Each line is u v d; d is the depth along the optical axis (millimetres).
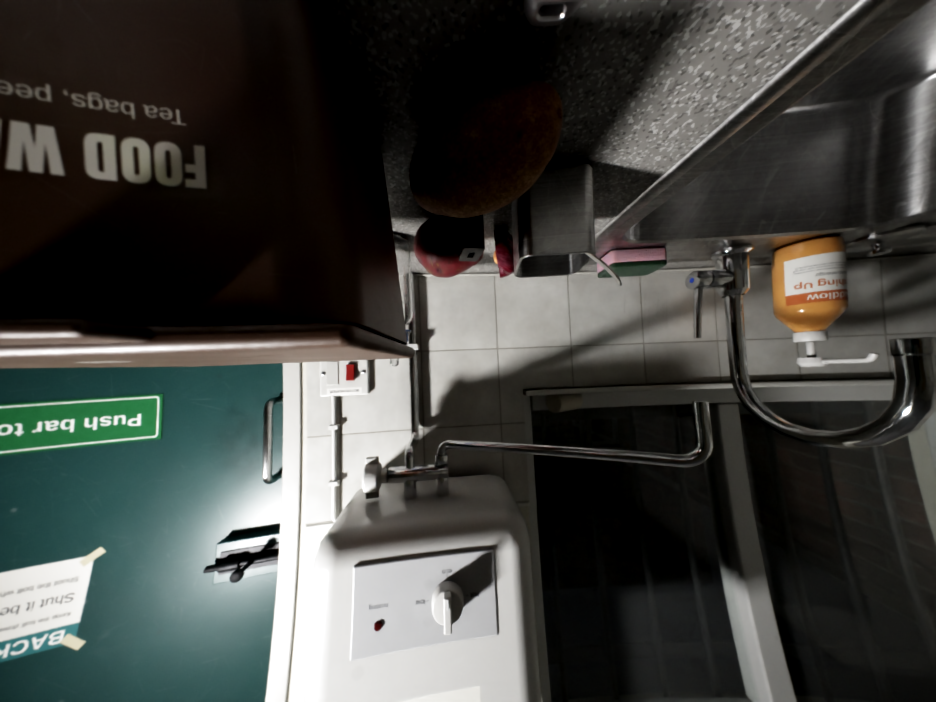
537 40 188
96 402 723
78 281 124
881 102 505
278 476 730
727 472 788
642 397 776
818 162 508
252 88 136
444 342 596
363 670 372
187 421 737
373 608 373
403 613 377
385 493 498
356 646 371
